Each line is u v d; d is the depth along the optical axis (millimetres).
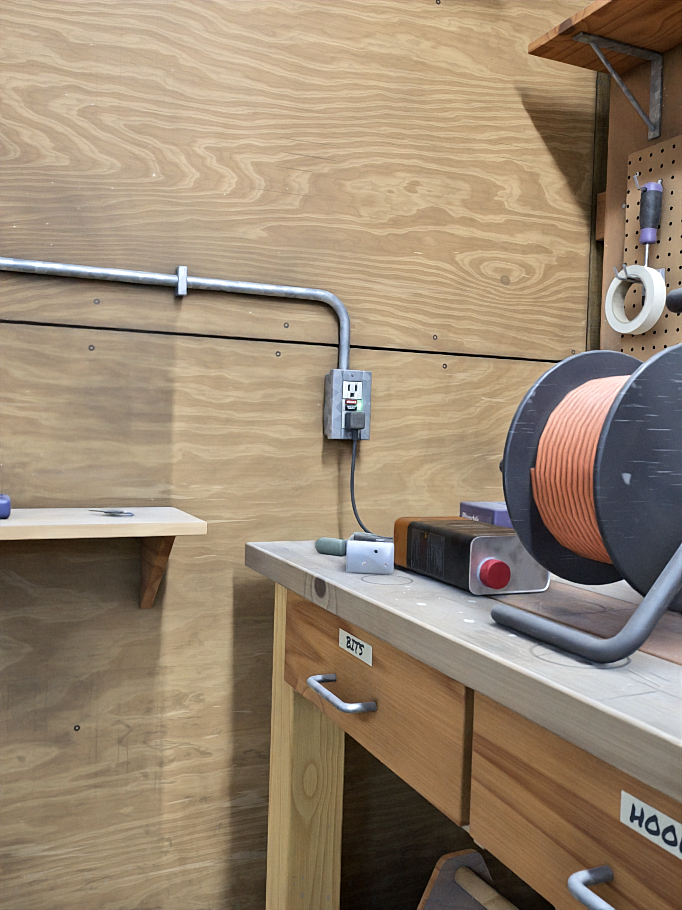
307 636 1126
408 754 869
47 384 1241
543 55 1474
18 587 1237
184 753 1348
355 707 927
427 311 1493
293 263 1388
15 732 1243
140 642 1312
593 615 867
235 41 1333
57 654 1263
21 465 1231
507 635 773
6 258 1196
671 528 721
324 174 1403
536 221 1578
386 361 1465
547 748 664
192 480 1335
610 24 1354
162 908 1343
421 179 1477
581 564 848
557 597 955
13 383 1222
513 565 962
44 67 1221
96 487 1276
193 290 1322
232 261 1346
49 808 1267
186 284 1295
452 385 1520
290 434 1398
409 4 1454
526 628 757
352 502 1375
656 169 1432
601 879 591
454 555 970
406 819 1518
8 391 1220
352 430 1371
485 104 1523
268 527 1389
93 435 1271
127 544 1298
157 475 1312
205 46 1314
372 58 1430
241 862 1394
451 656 759
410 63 1459
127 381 1288
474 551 941
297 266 1391
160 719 1330
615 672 665
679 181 1385
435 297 1498
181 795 1348
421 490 1503
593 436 744
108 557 1287
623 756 561
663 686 632
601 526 694
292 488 1404
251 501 1376
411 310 1480
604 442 689
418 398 1493
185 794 1351
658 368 708
